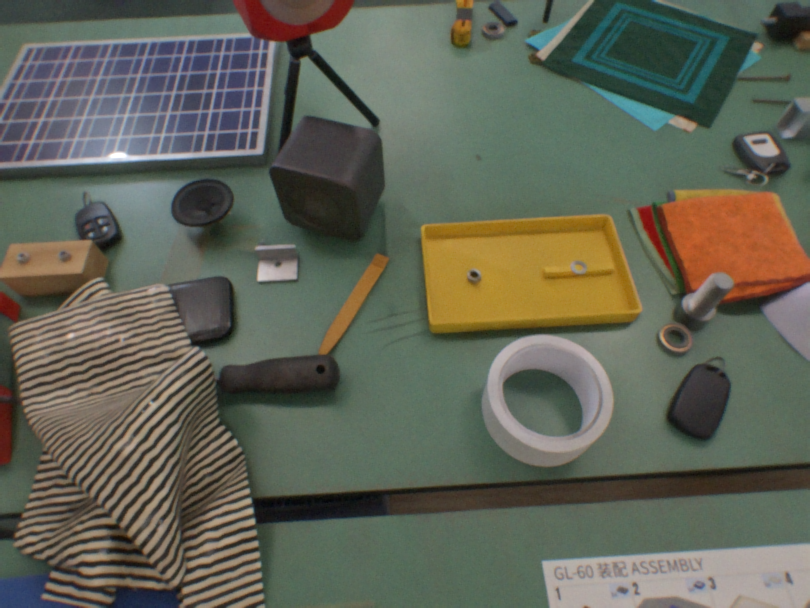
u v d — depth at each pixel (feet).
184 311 1.651
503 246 1.811
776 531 1.343
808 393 1.532
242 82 2.225
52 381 1.447
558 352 1.465
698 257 1.676
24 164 1.989
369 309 1.702
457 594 1.283
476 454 1.456
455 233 1.834
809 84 2.238
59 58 2.332
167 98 2.179
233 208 1.933
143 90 2.208
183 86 2.217
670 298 1.705
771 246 1.676
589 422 1.368
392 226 1.877
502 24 2.499
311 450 1.470
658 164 2.012
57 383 1.450
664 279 1.735
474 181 1.983
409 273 1.772
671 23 2.456
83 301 1.581
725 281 1.482
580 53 2.350
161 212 1.929
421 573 1.307
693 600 1.266
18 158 2.011
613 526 1.356
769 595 1.269
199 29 2.518
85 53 2.347
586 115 2.161
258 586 1.279
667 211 1.771
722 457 1.441
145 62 2.307
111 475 1.189
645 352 1.607
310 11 1.589
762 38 2.409
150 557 1.170
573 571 1.302
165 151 2.018
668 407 1.517
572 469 1.431
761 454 1.444
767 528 1.347
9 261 1.678
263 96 2.170
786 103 2.179
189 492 1.389
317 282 1.759
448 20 2.523
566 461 1.415
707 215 1.744
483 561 1.319
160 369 1.539
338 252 1.822
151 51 2.347
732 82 2.233
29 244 1.712
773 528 1.347
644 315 1.674
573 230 1.842
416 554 1.330
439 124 2.148
